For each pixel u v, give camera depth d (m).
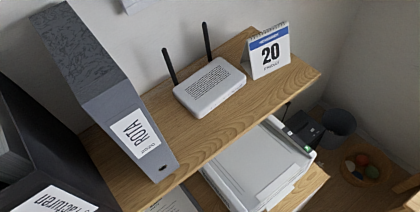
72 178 0.459
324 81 1.889
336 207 1.742
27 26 0.503
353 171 1.804
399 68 1.419
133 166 0.684
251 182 0.985
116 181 0.667
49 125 0.562
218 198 1.160
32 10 0.491
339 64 1.746
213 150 0.683
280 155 1.031
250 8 0.868
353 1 1.316
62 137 0.591
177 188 1.198
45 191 0.391
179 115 0.754
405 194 1.743
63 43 0.427
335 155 1.933
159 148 0.547
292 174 0.980
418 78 1.373
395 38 1.344
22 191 0.363
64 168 0.458
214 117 0.737
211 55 0.814
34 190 0.376
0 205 0.358
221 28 0.844
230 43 0.890
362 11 1.400
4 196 0.351
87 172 0.577
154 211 1.154
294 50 1.269
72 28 0.445
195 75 0.784
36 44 0.533
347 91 1.829
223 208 1.134
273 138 1.081
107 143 0.730
